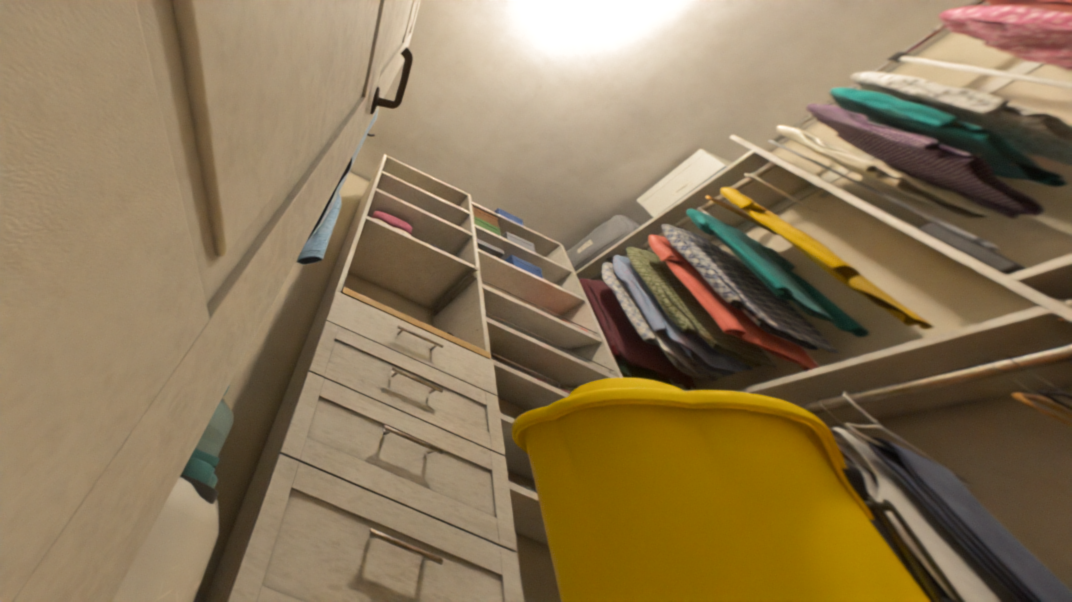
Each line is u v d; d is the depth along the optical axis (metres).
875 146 1.244
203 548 0.321
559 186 2.196
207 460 0.383
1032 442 0.898
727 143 1.805
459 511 0.771
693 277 1.445
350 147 0.599
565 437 0.447
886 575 0.262
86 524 0.139
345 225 2.056
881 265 1.268
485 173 2.271
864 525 0.288
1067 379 0.877
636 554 0.334
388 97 2.113
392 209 1.760
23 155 0.076
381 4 0.513
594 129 1.928
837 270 1.083
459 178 2.344
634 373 1.682
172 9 0.117
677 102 1.747
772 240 1.610
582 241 2.266
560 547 0.393
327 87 0.332
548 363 1.490
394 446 0.830
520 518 1.052
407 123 2.189
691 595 0.297
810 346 1.209
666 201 1.880
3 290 0.080
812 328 1.268
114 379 0.131
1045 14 0.890
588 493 0.394
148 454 0.176
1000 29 1.005
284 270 0.364
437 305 1.686
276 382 1.239
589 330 1.586
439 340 1.117
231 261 0.233
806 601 0.264
